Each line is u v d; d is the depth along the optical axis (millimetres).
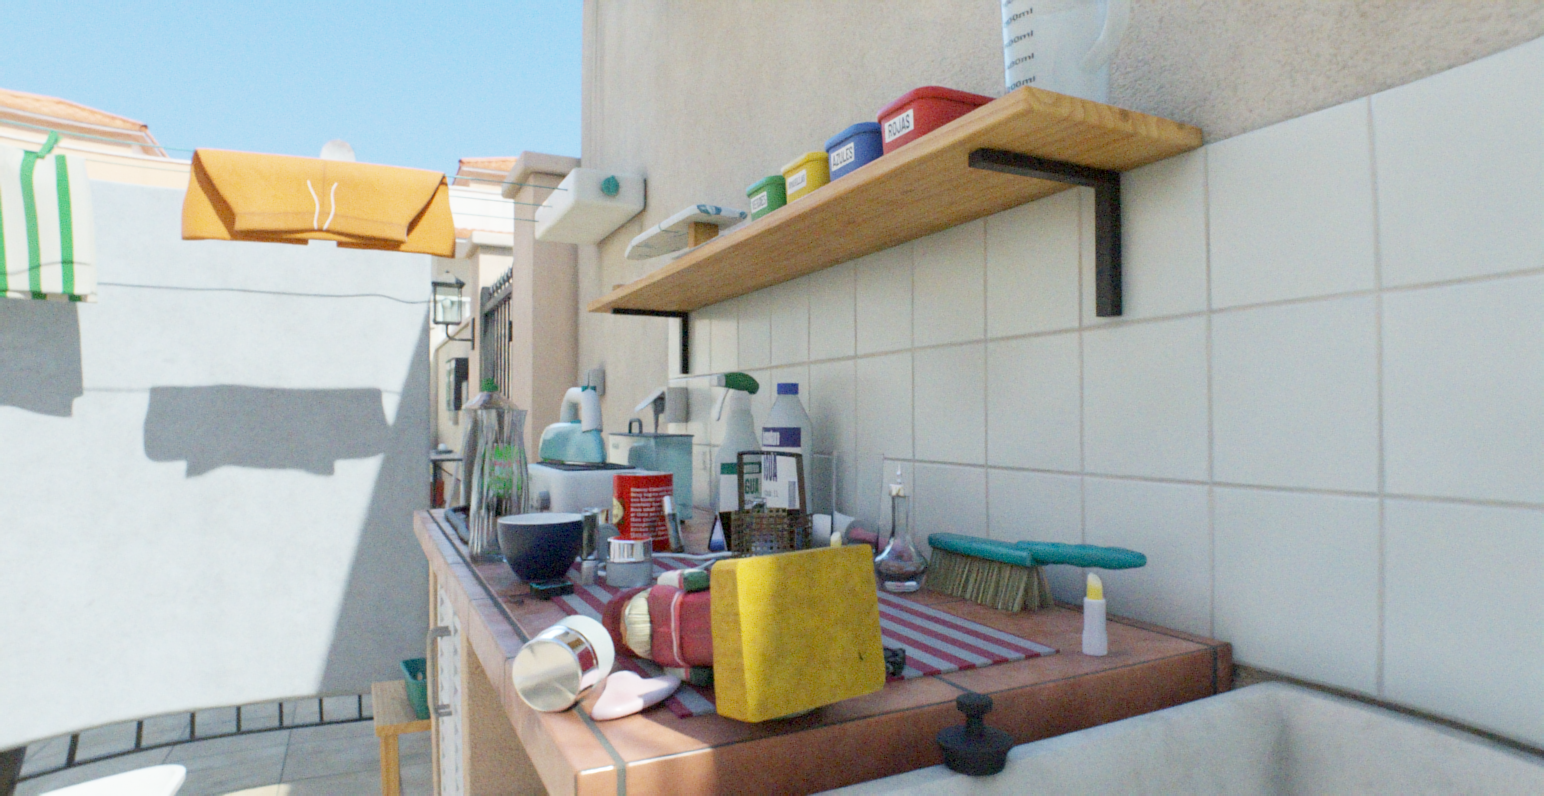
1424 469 587
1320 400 658
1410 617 592
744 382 1427
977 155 764
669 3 2100
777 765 520
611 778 473
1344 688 633
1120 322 838
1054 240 918
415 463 2400
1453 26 581
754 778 513
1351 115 634
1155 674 674
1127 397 829
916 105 849
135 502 2087
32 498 2006
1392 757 563
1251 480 711
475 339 4242
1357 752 584
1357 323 632
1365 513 624
